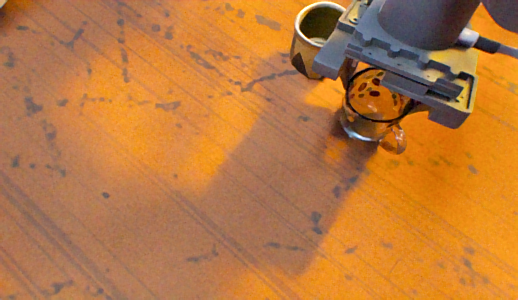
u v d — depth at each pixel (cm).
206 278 34.4
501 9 17.4
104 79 43.6
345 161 39.2
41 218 36.8
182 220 36.6
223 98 42.5
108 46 45.6
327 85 43.2
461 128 40.7
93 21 47.2
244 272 34.5
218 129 40.8
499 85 43.0
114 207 37.2
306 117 41.4
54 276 34.6
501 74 43.6
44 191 38.0
